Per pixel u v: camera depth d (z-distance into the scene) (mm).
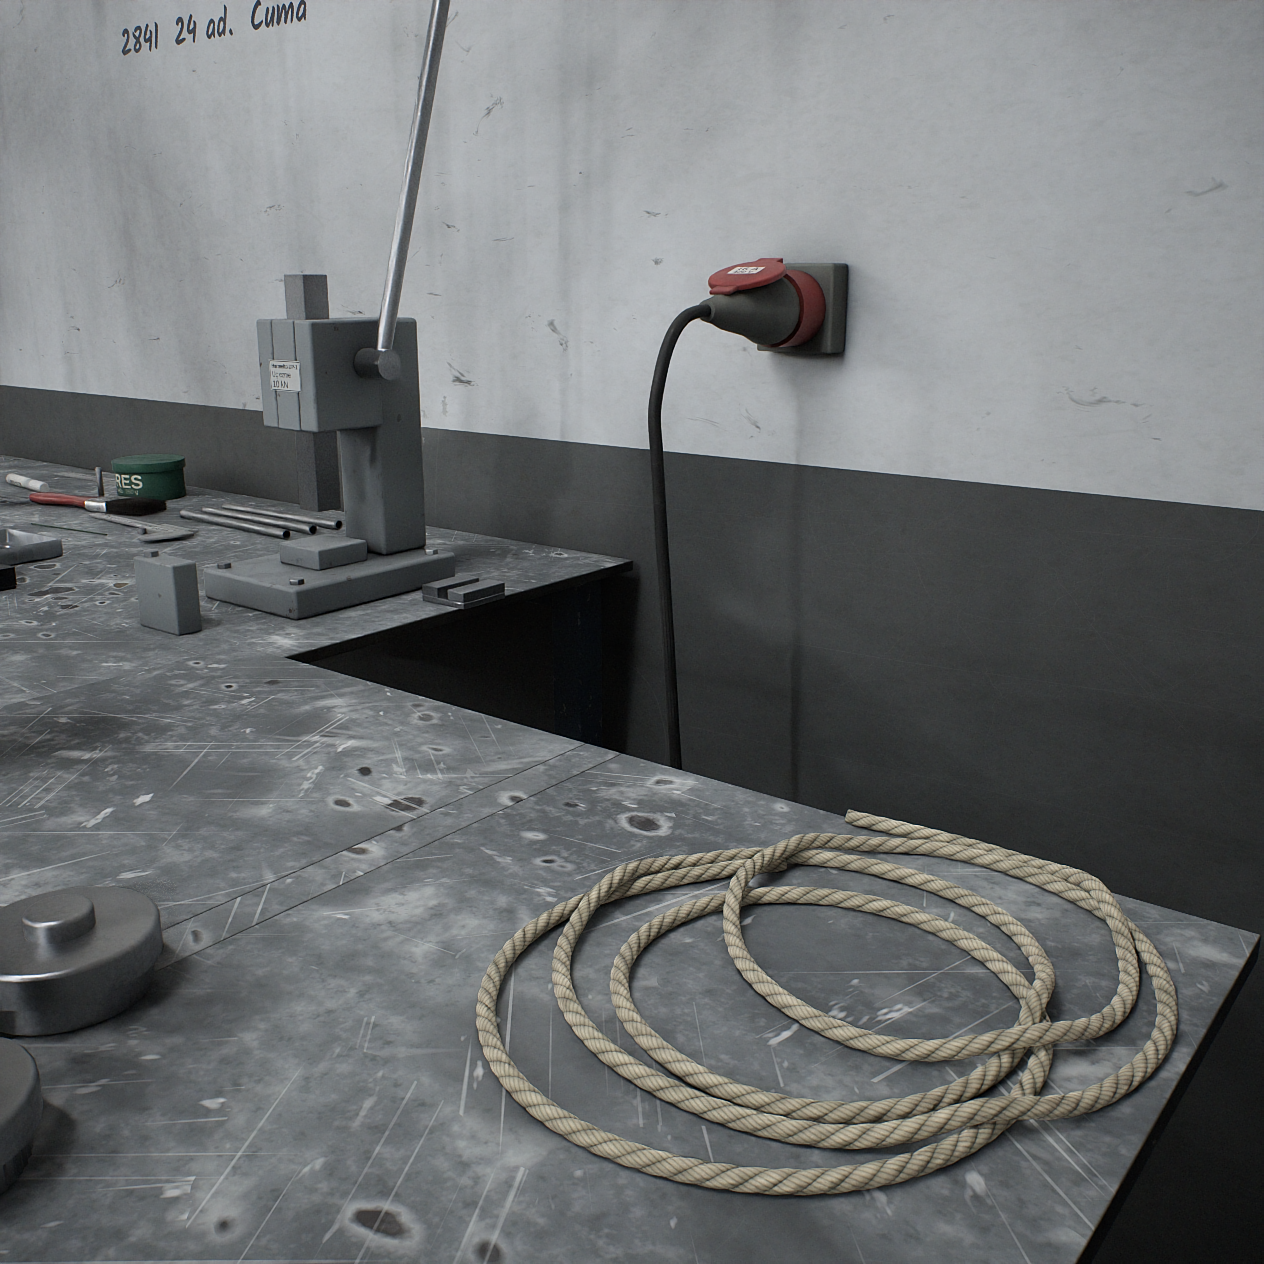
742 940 484
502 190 1388
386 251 1520
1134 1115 392
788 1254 336
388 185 1495
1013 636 1130
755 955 485
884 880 546
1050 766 1134
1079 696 1104
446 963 479
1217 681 1029
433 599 1177
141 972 447
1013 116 1035
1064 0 993
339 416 1151
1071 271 1033
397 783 651
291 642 1049
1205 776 1051
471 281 1445
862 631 1224
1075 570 1083
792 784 1314
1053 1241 340
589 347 1359
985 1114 374
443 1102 398
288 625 1101
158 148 1756
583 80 1291
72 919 444
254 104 1612
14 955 434
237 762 679
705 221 1237
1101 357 1032
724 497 1291
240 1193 358
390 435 1217
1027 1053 423
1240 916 1058
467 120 1398
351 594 1158
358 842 582
